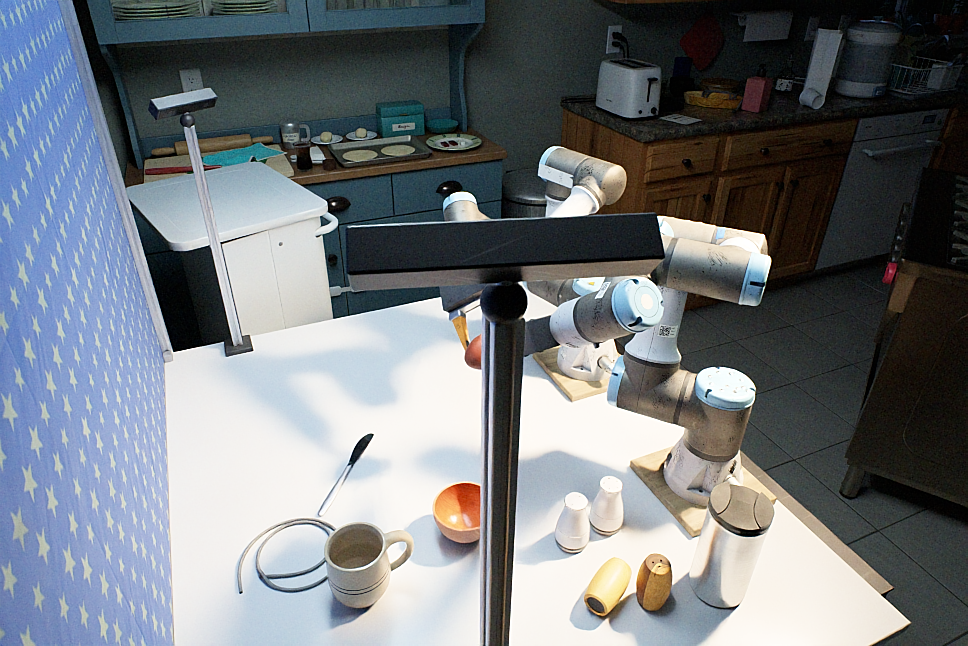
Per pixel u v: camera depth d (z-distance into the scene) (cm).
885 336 235.0
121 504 75.0
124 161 229.8
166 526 100.2
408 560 97.5
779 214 284.9
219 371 139.1
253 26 196.3
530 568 96.3
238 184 173.8
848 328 292.1
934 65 289.7
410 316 159.0
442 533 101.9
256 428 123.2
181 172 210.5
